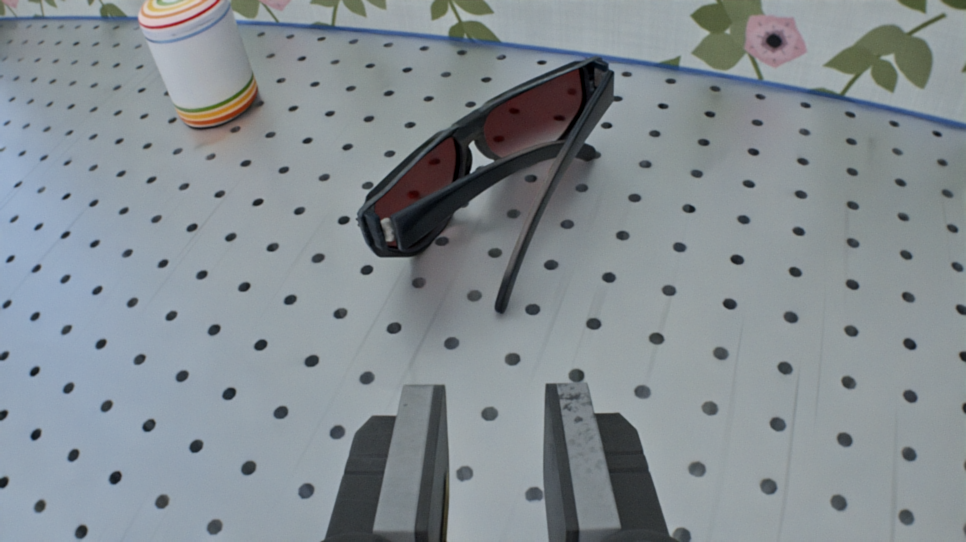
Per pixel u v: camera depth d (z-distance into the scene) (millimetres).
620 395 254
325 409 261
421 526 82
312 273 309
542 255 303
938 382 240
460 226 320
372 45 437
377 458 101
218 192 355
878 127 342
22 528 234
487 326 281
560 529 88
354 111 389
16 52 516
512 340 275
